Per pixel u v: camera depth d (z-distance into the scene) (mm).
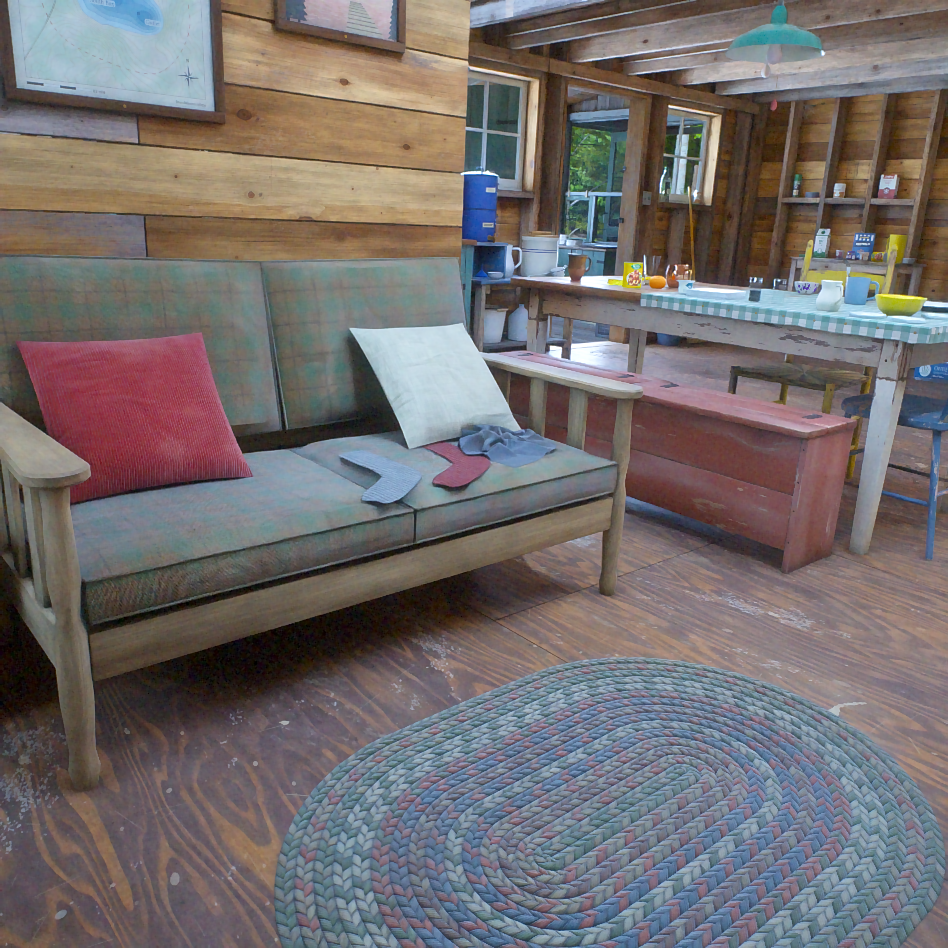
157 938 1183
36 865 1303
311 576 1680
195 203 2139
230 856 1339
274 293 2170
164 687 1798
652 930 1230
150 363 1824
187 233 2144
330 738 1650
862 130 7132
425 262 2473
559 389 3158
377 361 2236
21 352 1759
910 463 3864
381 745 1629
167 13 1977
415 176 2540
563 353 6288
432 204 2605
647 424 2863
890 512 3162
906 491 3434
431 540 1899
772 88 6859
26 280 1788
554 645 2053
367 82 2360
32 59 1827
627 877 1327
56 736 1618
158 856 1332
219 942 1181
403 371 2216
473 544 1951
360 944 1183
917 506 3248
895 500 3310
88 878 1282
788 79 6746
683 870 1348
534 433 2252
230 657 1930
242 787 1499
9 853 1324
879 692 1909
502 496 1960
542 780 1552
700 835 1429
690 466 2754
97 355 1778
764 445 2534
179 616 1511
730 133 7779
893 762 1652
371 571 1773
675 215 7464
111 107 1940
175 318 1990
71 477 1300
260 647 1980
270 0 2131
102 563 1422
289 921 1216
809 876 1347
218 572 1532
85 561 1439
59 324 1826
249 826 1406
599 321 3429
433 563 1884
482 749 1631
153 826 1396
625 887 1311
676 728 1732
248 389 2110
